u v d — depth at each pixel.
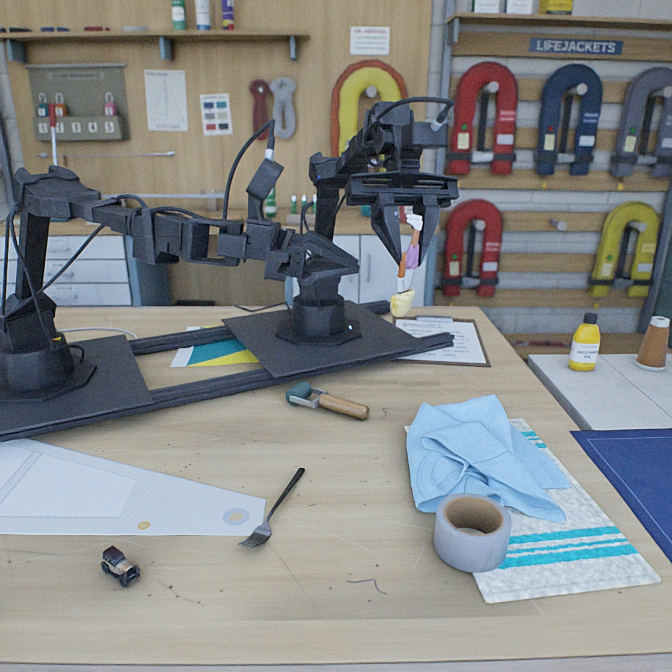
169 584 0.649
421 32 2.751
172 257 0.744
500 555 0.665
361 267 2.640
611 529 0.735
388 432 0.977
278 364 1.149
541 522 0.749
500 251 3.204
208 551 0.701
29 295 0.980
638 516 0.764
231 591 0.641
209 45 2.752
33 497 0.795
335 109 2.794
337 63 2.797
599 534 0.726
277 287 3.236
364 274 2.653
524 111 2.921
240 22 2.717
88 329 1.445
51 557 0.686
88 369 1.098
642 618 0.603
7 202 3.036
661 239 3.144
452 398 1.099
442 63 2.793
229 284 3.223
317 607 0.620
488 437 0.886
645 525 0.746
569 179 3.029
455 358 1.274
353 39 2.754
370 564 0.683
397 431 0.980
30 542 0.710
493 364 1.254
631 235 3.183
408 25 2.738
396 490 0.822
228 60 2.780
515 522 0.750
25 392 1.001
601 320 3.378
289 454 0.910
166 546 0.708
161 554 0.695
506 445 0.874
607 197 3.099
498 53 2.786
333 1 2.691
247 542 0.696
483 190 3.072
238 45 2.756
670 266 3.192
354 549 0.707
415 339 1.286
